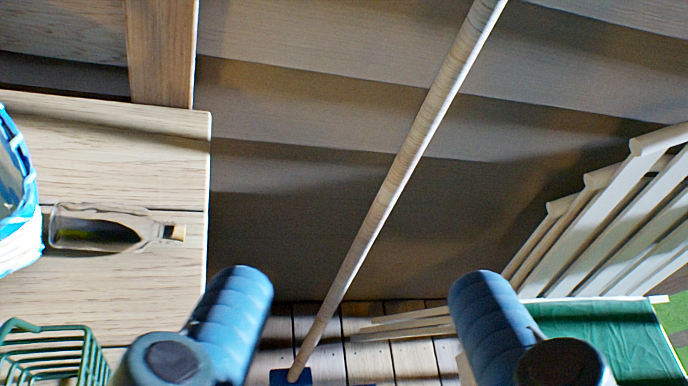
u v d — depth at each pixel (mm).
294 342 1312
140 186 442
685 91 717
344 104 648
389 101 657
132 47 429
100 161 442
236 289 103
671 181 703
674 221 795
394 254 1152
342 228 983
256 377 1232
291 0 494
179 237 405
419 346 1422
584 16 569
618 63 645
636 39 612
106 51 480
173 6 397
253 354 94
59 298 373
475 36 406
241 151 716
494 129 745
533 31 577
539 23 568
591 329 902
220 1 483
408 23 540
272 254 1057
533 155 821
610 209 727
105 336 370
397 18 532
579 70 645
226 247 999
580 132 786
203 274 420
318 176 798
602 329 911
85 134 451
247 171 758
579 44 605
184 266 418
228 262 1082
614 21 566
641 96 712
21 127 434
